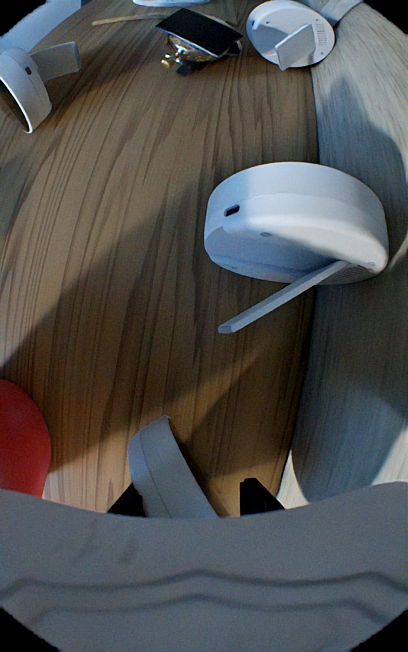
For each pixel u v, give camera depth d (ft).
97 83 0.523
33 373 0.497
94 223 0.531
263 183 0.297
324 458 0.478
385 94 0.319
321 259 0.419
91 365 0.527
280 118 0.635
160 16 0.545
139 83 0.550
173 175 0.568
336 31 0.419
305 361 0.629
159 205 0.561
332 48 0.489
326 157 0.627
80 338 0.523
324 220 0.269
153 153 0.559
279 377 0.612
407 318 0.332
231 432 0.586
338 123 0.550
